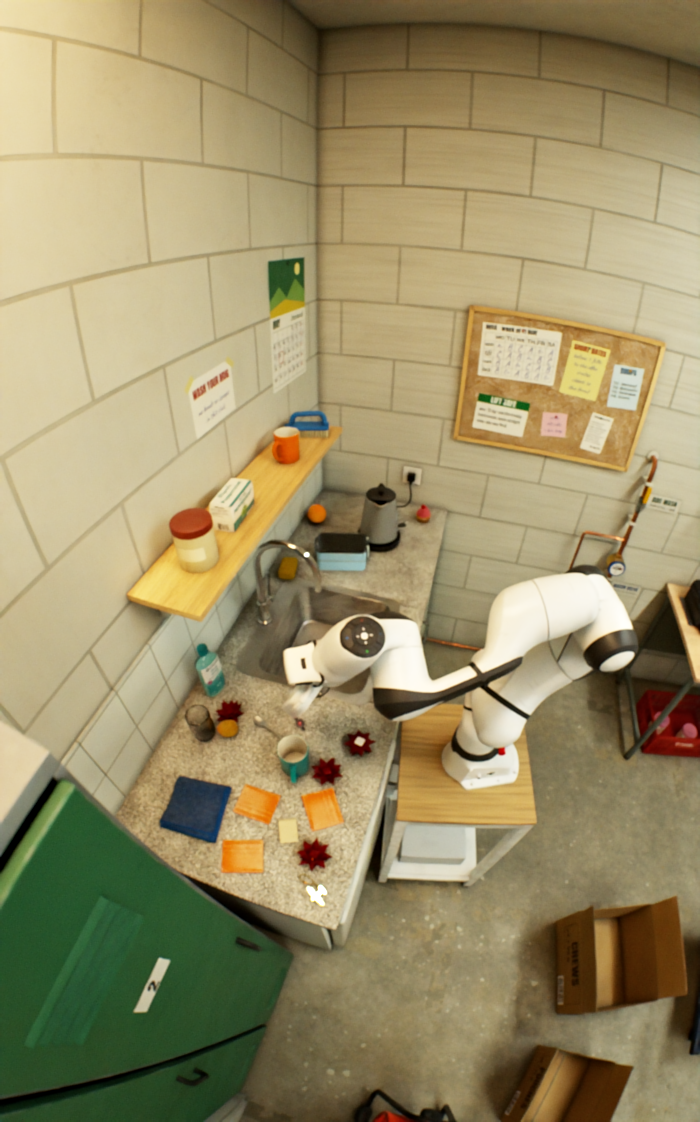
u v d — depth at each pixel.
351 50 1.066
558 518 1.969
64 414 0.698
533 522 2.020
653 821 1.708
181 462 1.086
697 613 1.721
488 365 1.661
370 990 1.237
